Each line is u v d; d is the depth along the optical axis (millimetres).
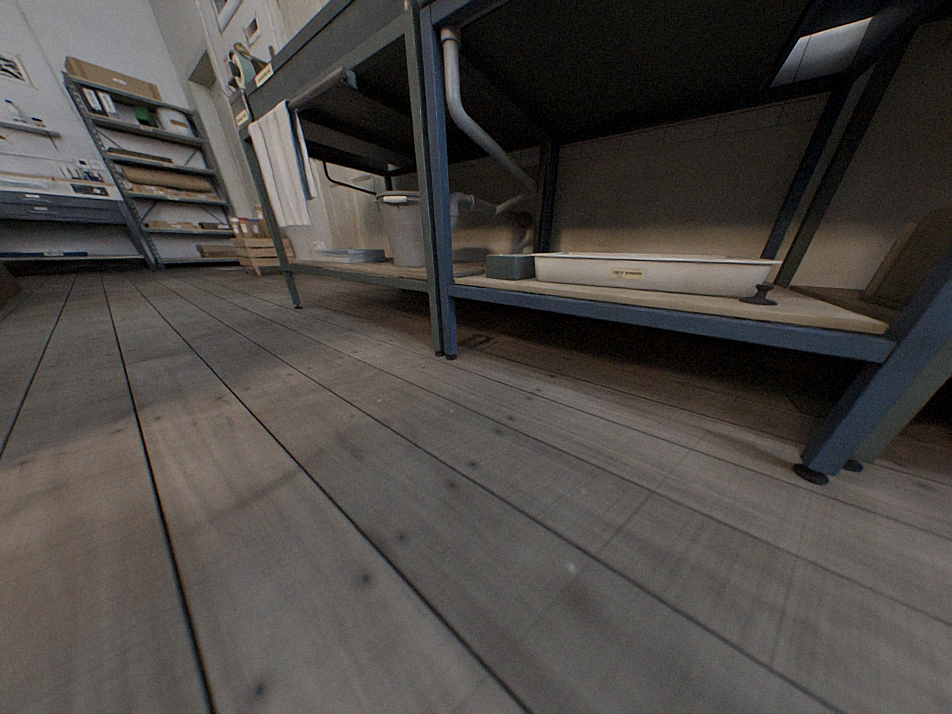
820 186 716
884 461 433
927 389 343
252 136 902
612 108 821
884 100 656
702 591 266
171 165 3037
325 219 2315
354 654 222
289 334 995
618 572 283
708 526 328
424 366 748
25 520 324
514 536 314
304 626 238
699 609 252
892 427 372
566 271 607
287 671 213
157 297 1616
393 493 366
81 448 437
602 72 652
